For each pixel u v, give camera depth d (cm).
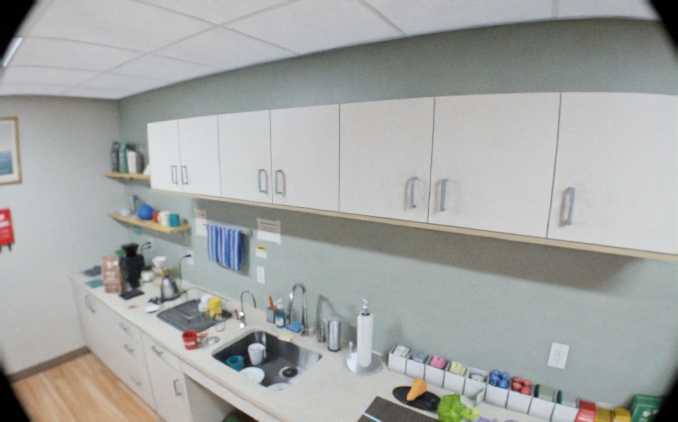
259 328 204.8
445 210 111.7
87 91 247.4
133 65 181.2
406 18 121.9
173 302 233.2
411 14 117.8
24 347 241.5
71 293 278.5
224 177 171.1
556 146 92.4
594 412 114.4
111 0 96.2
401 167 117.7
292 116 140.5
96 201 292.1
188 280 271.6
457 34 131.2
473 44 128.7
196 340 178.4
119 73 197.6
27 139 235.3
